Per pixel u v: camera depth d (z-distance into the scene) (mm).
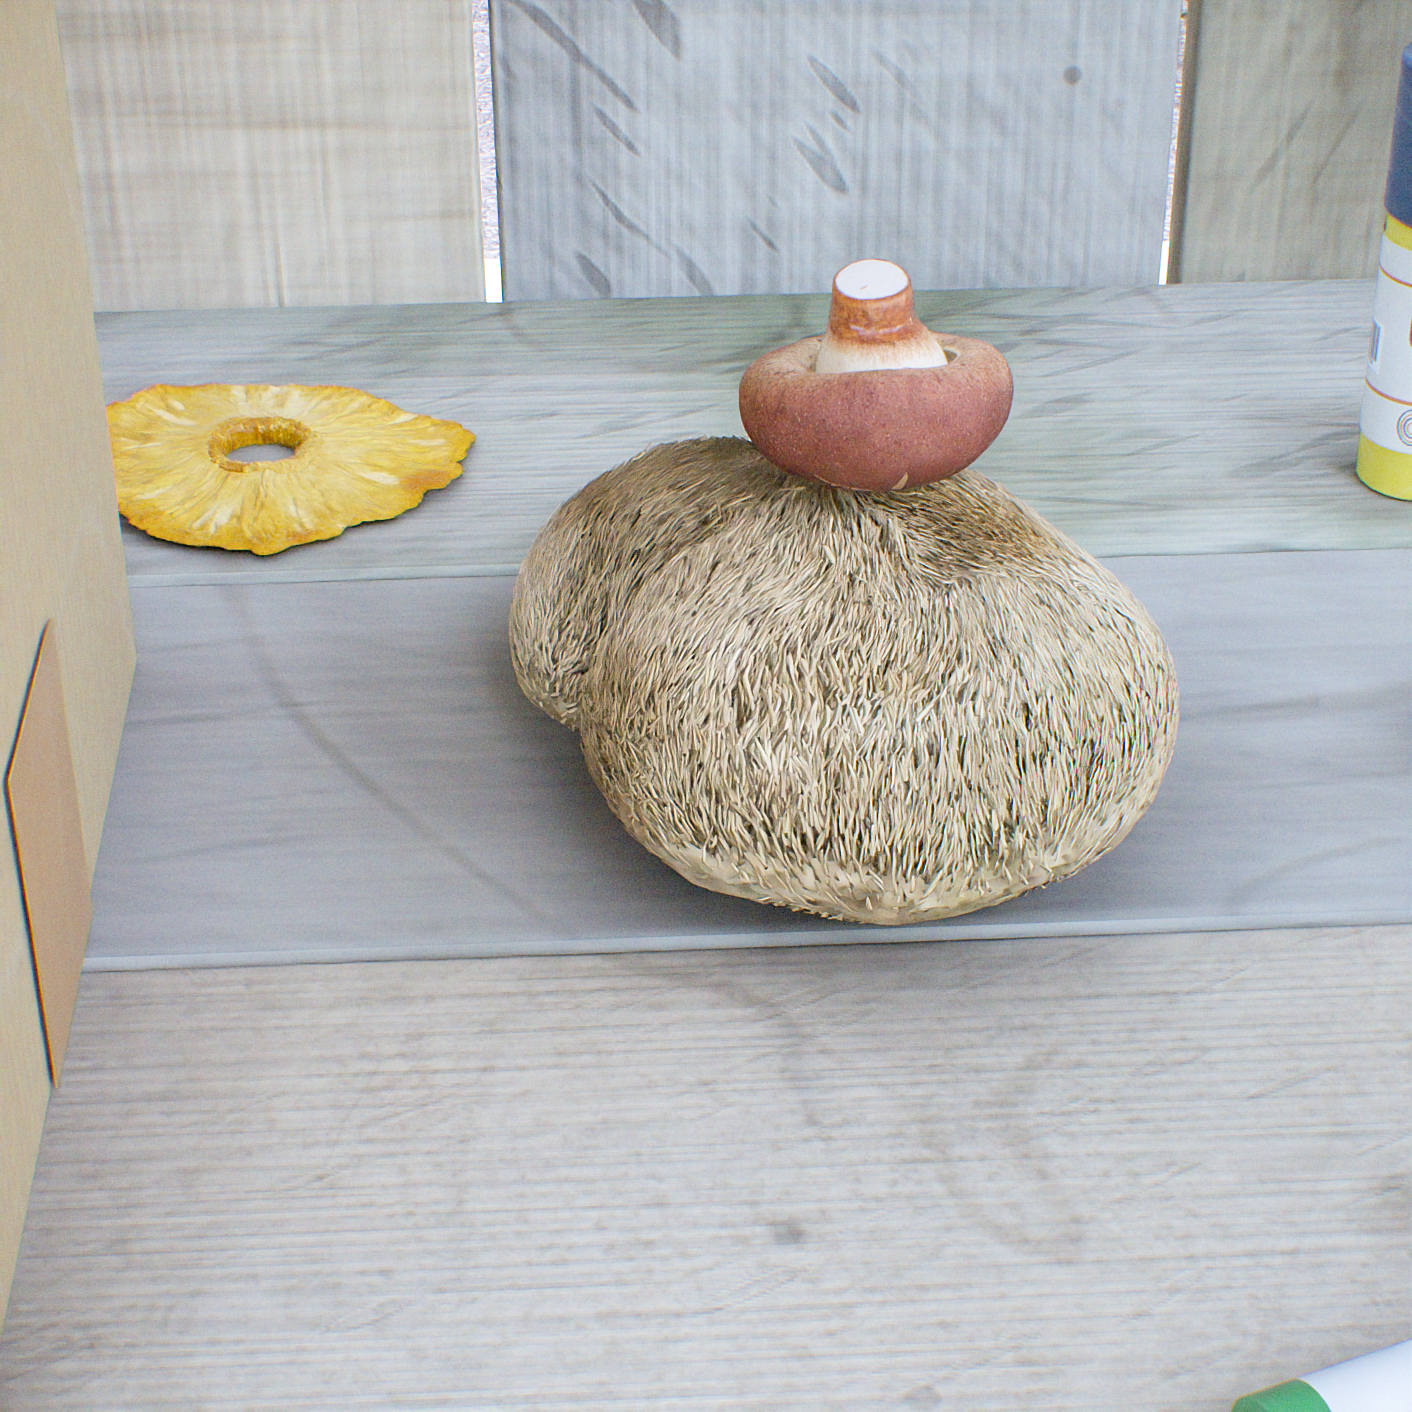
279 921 561
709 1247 487
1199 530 683
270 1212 494
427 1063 526
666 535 569
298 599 659
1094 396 739
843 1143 508
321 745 611
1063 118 778
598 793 596
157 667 636
